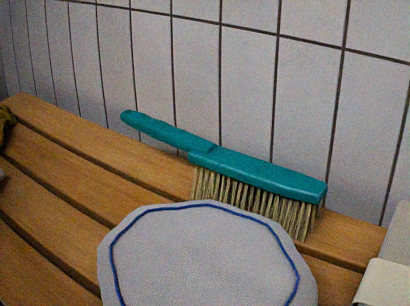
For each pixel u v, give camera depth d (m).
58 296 0.335
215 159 0.472
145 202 0.484
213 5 0.501
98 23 0.598
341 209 0.540
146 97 0.610
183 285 0.292
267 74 0.507
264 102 0.525
